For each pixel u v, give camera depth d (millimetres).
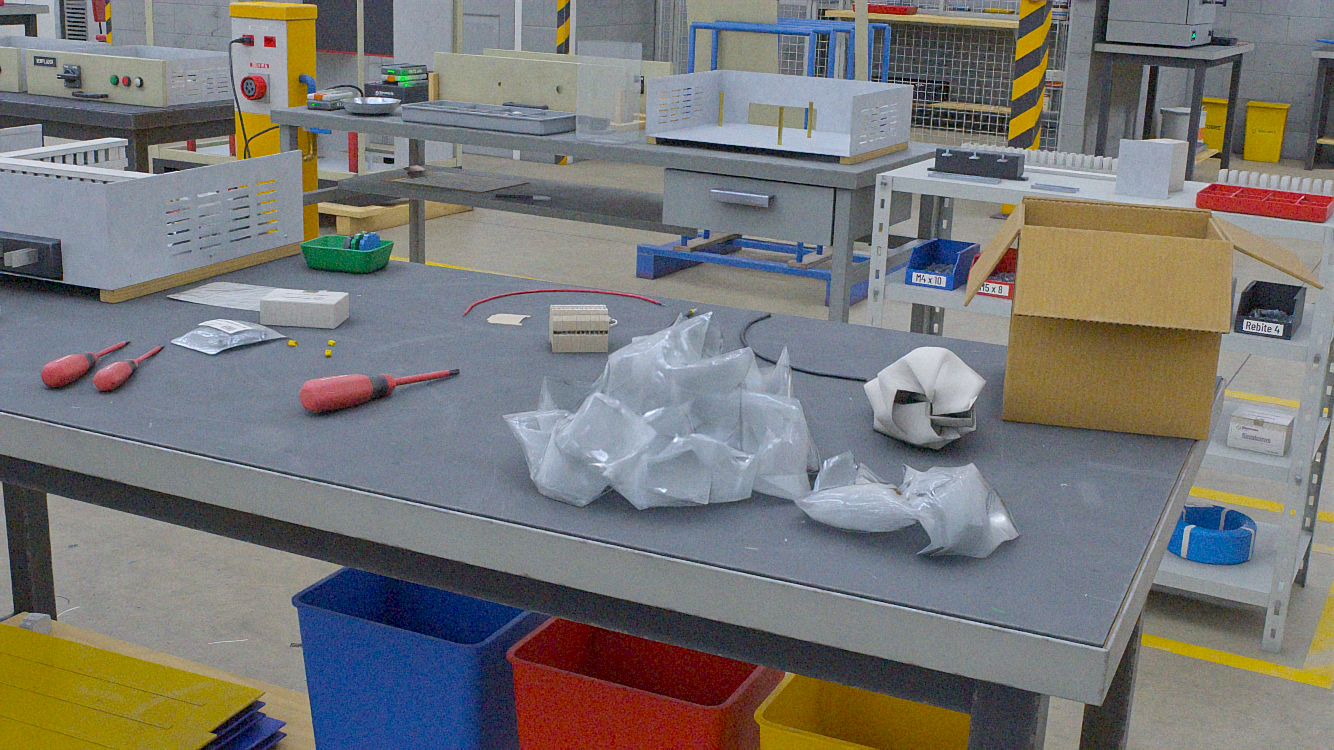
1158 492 1347
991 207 8202
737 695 1705
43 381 1547
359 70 6651
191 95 4479
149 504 1475
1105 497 1330
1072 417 1522
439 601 2097
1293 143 10830
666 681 1967
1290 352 2870
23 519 2505
